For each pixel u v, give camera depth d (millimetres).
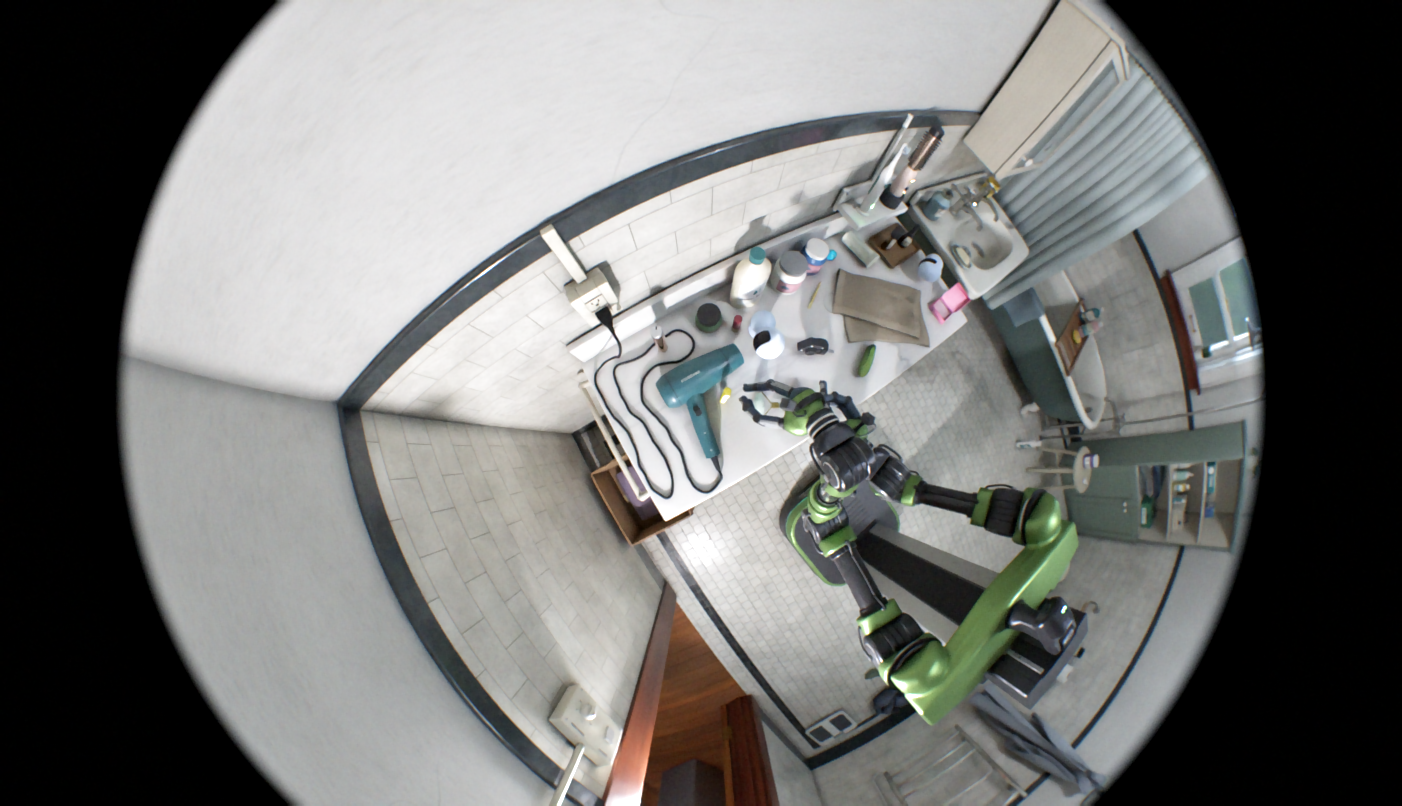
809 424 526
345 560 242
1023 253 818
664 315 784
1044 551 360
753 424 752
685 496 733
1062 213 607
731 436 749
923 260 731
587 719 408
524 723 319
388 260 246
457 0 62
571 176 318
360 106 88
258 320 131
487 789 153
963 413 1561
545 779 237
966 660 329
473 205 271
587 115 247
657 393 770
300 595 139
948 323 772
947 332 768
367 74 68
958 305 740
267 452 171
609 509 1313
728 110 317
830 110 365
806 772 1030
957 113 401
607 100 239
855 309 775
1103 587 659
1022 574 362
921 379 1602
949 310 765
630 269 568
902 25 181
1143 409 669
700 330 788
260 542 113
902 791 577
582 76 198
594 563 982
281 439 204
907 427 1567
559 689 457
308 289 177
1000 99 315
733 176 448
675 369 707
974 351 1613
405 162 169
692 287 718
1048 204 655
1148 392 609
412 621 287
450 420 667
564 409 1112
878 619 533
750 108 324
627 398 770
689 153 372
